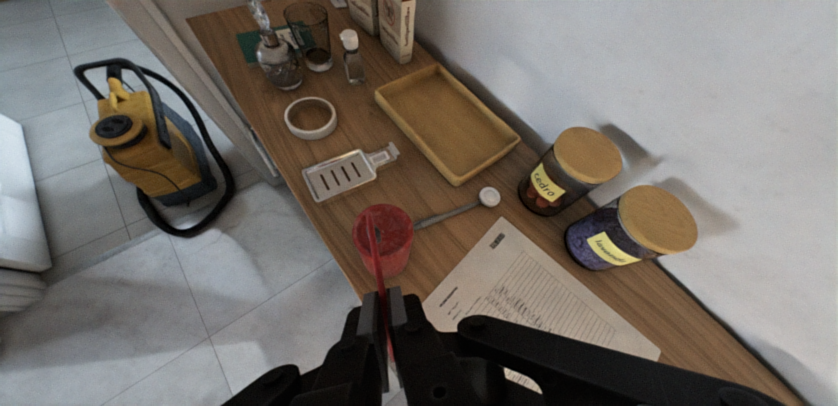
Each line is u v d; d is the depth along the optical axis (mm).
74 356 906
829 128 233
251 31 553
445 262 386
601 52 341
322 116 484
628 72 329
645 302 392
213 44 538
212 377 922
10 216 983
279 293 1066
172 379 908
